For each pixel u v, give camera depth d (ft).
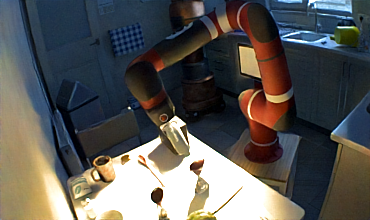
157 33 11.460
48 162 2.894
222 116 9.529
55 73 8.895
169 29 11.729
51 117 6.475
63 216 2.202
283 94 2.644
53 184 2.548
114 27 10.267
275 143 3.831
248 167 3.793
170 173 3.290
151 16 11.032
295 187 5.589
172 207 2.722
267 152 3.816
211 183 2.990
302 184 5.615
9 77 2.153
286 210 2.358
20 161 1.556
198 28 2.637
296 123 8.160
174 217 2.578
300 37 7.959
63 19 8.494
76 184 3.083
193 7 7.711
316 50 6.274
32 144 2.299
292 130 7.836
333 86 6.178
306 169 6.059
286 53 7.292
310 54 6.509
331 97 6.358
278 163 3.726
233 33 8.909
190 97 9.119
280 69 2.490
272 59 2.427
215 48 10.343
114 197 2.985
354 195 2.499
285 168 3.585
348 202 2.609
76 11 8.696
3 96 1.684
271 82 2.591
